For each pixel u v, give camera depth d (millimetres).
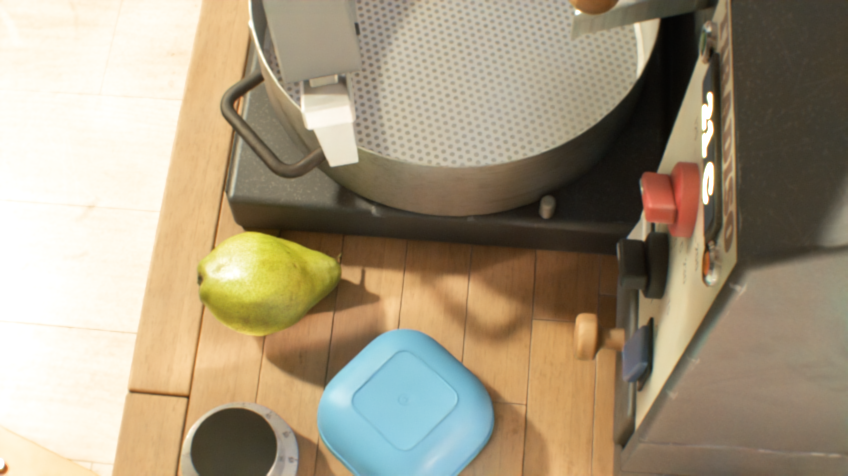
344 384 761
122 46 1903
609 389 800
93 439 1654
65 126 1848
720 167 484
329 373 808
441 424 747
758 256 437
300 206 809
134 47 1902
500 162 733
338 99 554
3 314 1728
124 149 1830
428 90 833
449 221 807
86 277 1749
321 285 798
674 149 609
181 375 809
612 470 779
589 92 830
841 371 531
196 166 870
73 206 1794
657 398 604
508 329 818
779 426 616
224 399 802
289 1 532
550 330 817
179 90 1869
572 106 826
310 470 782
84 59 1896
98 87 1875
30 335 1715
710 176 490
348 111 554
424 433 745
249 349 815
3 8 1939
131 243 1769
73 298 1736
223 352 815
